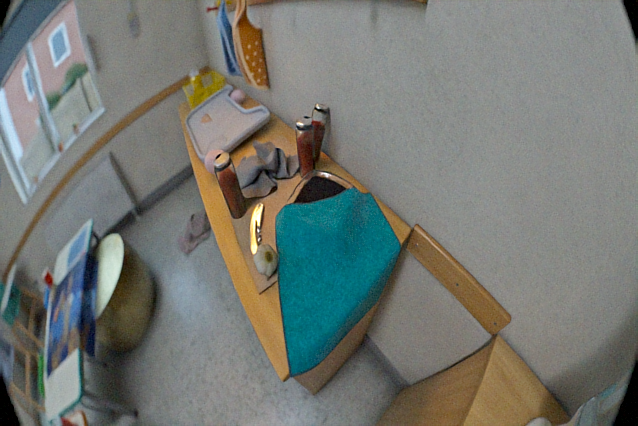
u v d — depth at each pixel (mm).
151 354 887
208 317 1083
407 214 440
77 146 898
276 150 538
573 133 104
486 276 301
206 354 947
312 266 382
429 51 257
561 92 105
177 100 1542
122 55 983
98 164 1102
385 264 377
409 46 281
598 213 79
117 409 494
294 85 611
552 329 169
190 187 1830
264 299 350
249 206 484
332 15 376
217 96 906
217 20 706
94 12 609
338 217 407
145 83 1249
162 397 745
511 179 214
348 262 380
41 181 597
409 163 384
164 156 1657
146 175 1575
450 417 272
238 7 564
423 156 349
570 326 129
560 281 154
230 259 402
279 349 297
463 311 378
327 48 434
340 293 349
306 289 358
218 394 820
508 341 273
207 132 711
